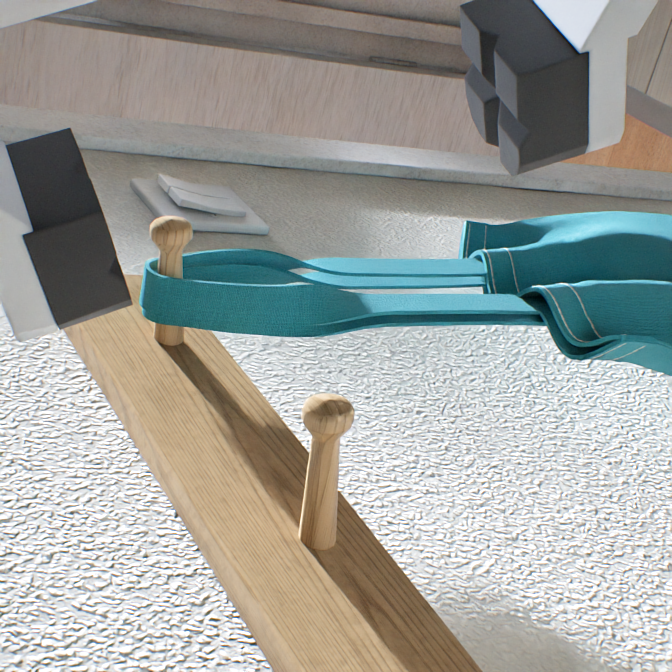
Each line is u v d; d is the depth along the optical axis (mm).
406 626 623
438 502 770
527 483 817
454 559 720
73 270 166
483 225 1022
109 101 2158
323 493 649
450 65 2447
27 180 167
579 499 815
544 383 959
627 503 825
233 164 1240
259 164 1252
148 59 2155
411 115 2405
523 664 651
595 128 179
